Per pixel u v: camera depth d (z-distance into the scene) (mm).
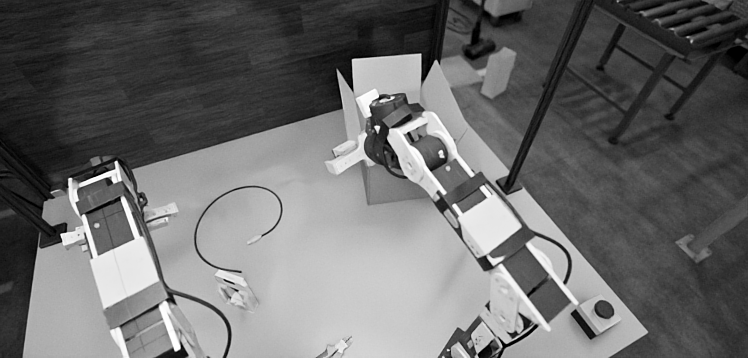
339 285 964
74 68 930
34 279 962
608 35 3154
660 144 2328
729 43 2053
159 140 1170
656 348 1557
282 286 960
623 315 925
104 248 534
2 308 1622
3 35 825
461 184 527
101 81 978
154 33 952
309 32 1131
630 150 2290
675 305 1675
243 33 1048
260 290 952
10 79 889
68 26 865
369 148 653
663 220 1965
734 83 2752
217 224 1074
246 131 1288
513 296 475
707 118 2494
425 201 1137
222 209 1108
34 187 1074
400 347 870
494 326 563
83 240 682
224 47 1053
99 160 635
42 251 1012
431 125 582
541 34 3142
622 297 1695
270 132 1317
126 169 649
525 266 489
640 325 910
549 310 465
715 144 2337
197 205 1115
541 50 2985
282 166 1217
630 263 1804
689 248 1846
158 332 488
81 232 677
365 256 1018
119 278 513
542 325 456
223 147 1268
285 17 1067
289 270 988
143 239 544
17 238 1841
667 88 2697
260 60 1127
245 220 1084
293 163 1226
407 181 1062
